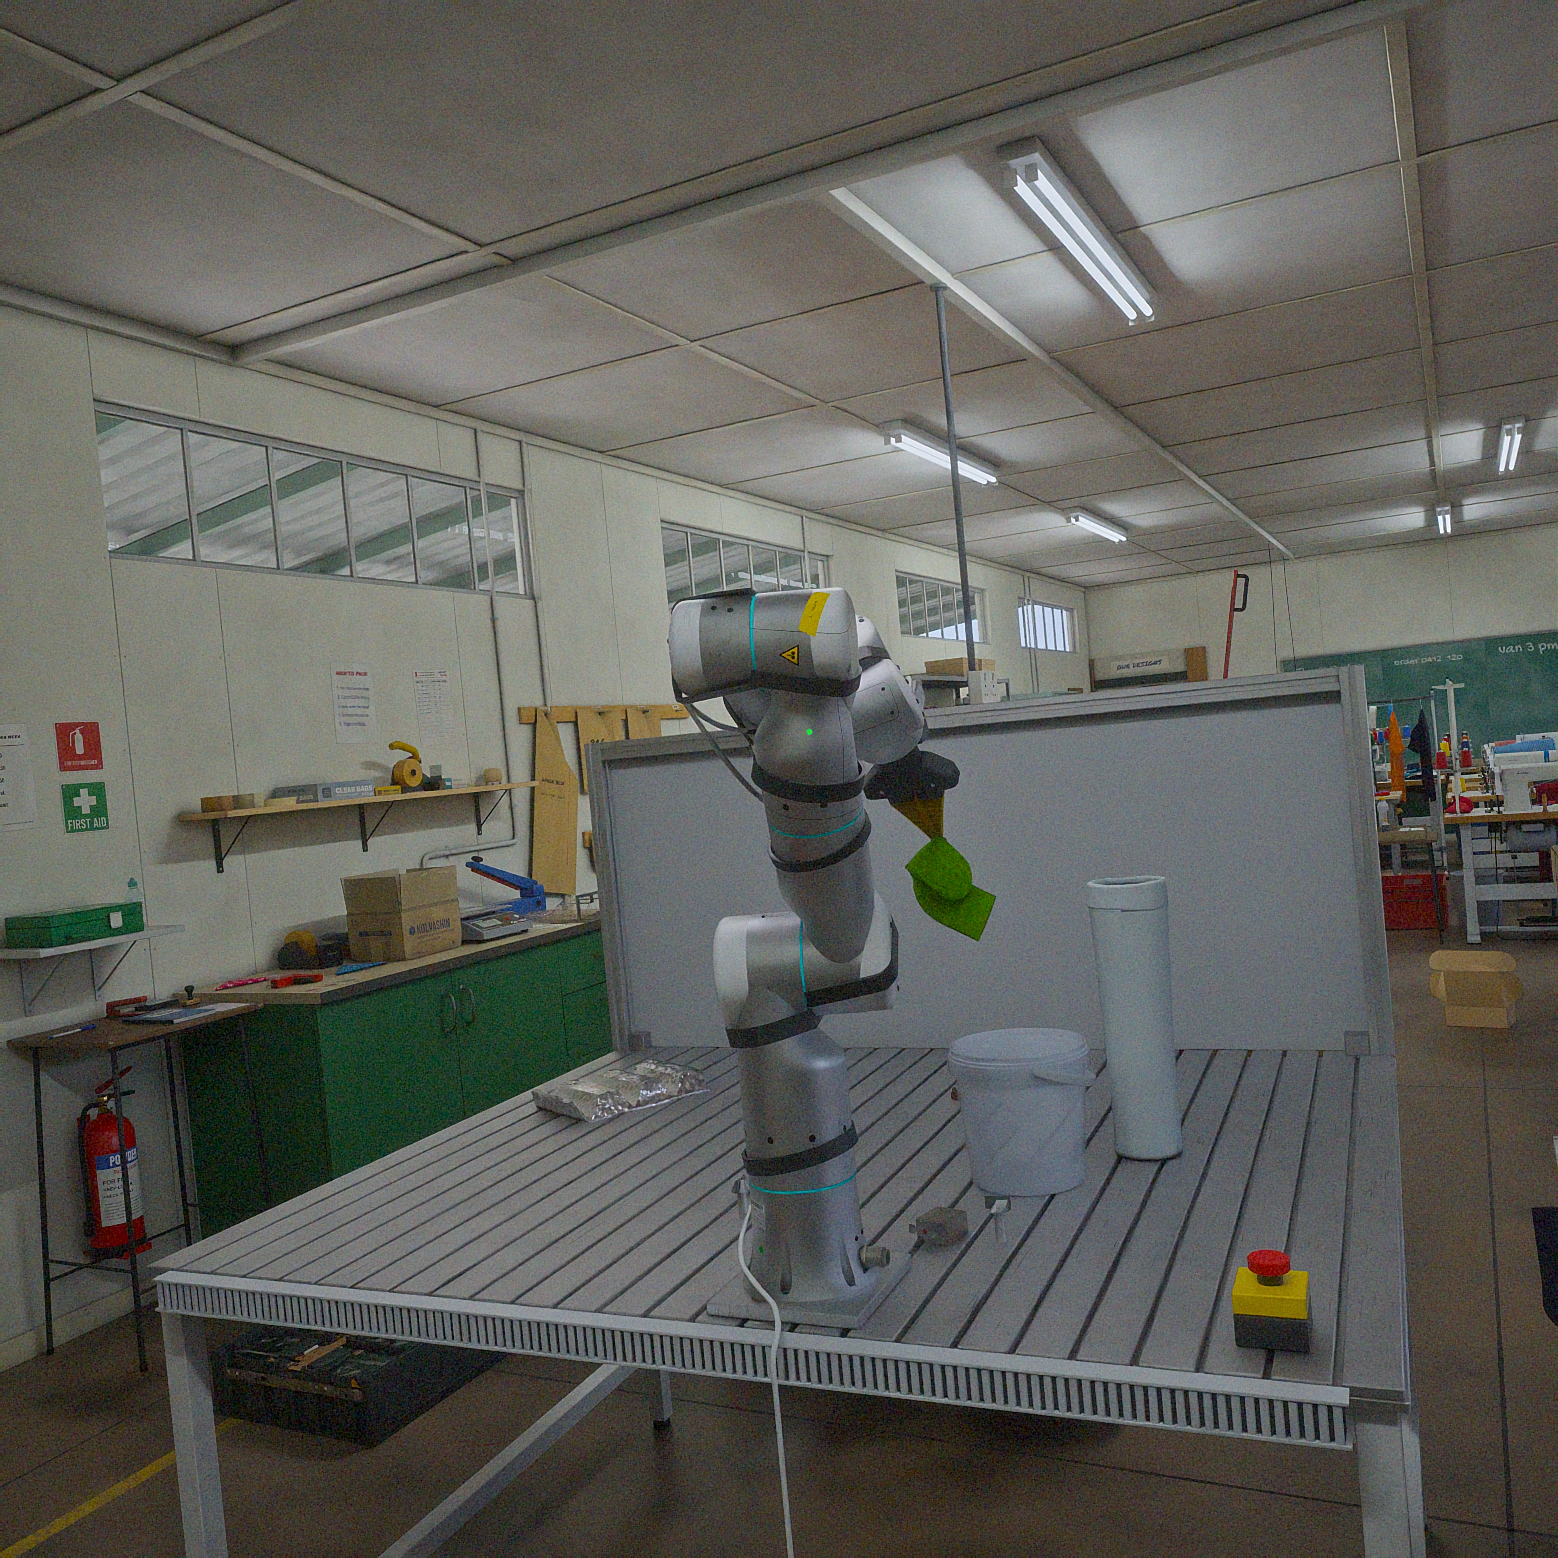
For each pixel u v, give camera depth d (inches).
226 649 178.31
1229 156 148.56
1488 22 124.02
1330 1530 95.72
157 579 169.58
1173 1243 63.77
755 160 138.28
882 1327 57.48
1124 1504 101.22
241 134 123.53
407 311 167.63
